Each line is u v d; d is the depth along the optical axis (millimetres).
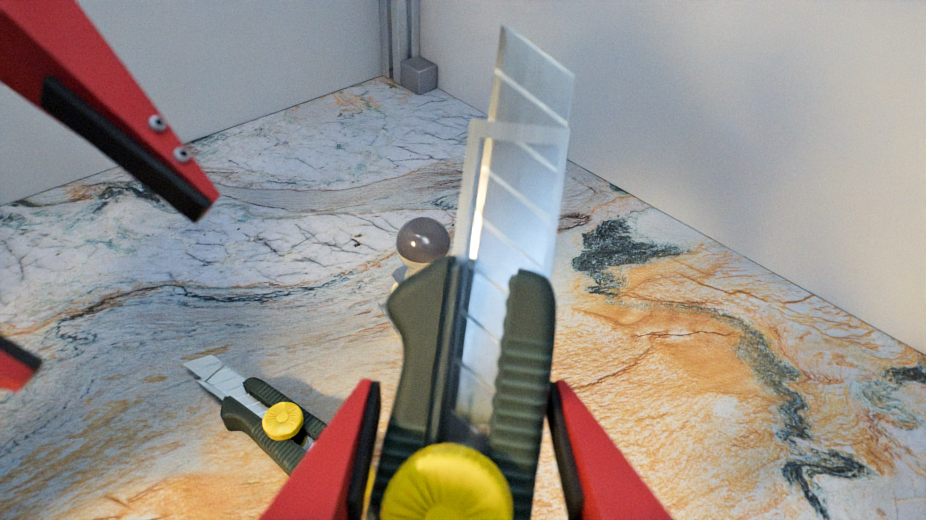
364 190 594
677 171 571
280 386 412
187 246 511
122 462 362
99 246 502
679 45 506
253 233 531
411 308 111
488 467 104
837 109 442
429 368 111
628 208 608
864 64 416
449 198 596
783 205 510
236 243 519
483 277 121
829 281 514
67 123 96
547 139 118
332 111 708
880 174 443
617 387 436
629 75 557
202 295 470
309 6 649
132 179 575
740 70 479
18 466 356
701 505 373
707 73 501
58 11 89
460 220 120
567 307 494
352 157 637
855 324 507
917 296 468
